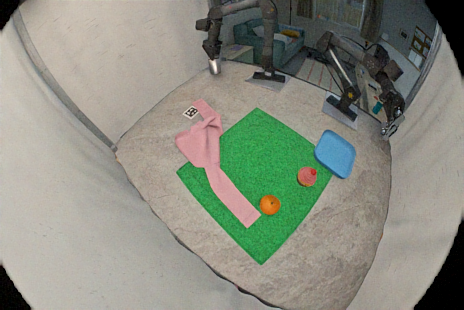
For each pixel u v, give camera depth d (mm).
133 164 546
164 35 550
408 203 159
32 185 58
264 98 644
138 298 80
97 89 436
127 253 156
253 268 296
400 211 184
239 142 523
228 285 256
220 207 407
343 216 316
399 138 316
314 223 332
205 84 781
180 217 407
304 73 1981
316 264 260
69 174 163
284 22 2491
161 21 484
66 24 151
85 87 384
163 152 555
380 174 340
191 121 626
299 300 204
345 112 508
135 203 361
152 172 511
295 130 521
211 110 642
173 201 439
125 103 597
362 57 286
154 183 484
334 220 319
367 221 274
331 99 564
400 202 203
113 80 483
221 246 345
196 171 484
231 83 749
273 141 504
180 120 641
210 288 212
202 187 450
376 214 272
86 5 165
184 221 399
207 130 542
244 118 584
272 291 244
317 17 1843
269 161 465
